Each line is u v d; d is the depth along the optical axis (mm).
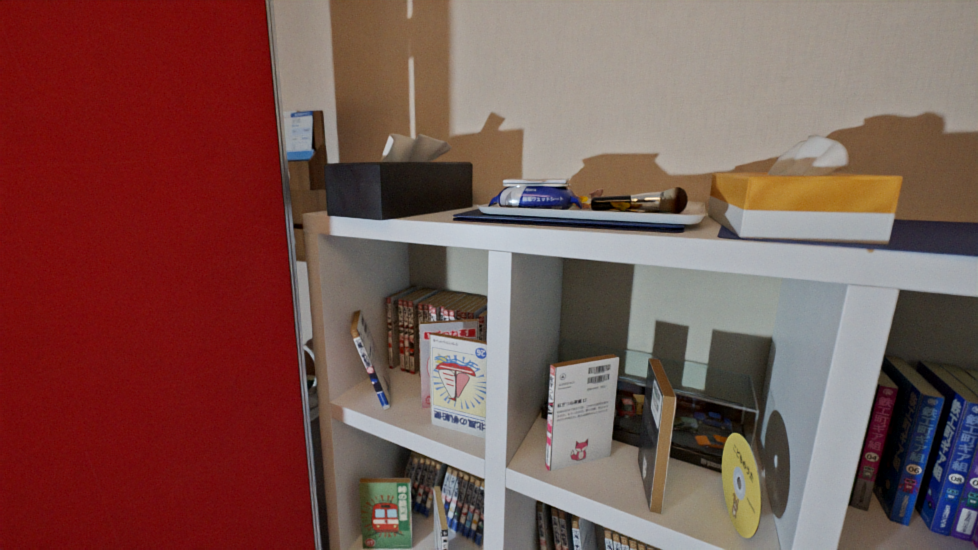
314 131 1122
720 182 582
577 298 839
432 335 727
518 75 827
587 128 781
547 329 784
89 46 504
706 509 569
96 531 576
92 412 555
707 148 692
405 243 1017
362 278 892
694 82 684
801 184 424
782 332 623
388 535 936
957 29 533
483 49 853
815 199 422
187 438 653
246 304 697
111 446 576
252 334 712
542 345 765
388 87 988
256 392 732
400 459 1099
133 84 542
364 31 992
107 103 524
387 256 960
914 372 560
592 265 811
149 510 624
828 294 453
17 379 495
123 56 530
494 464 662
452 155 936
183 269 616
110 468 579
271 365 747
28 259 488
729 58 655
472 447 702
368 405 831
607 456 674
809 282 523
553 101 803
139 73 545
